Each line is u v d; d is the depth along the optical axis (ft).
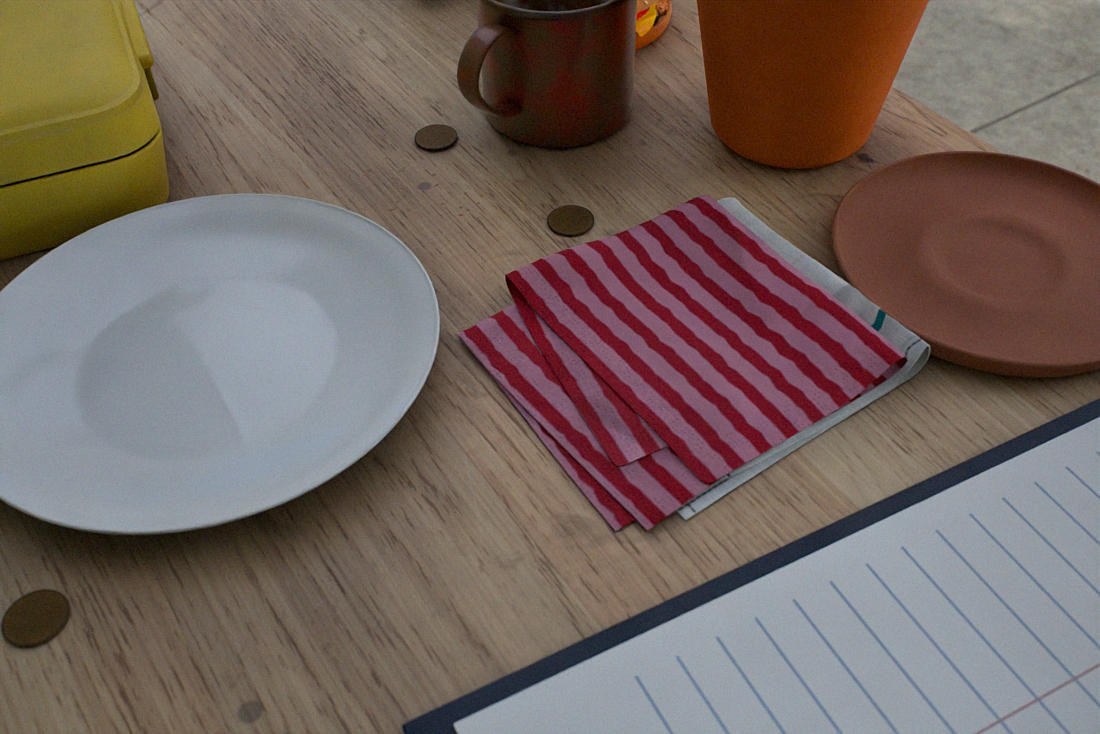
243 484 1.373
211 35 2.228
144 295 1.645
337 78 2.101
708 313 1.578
